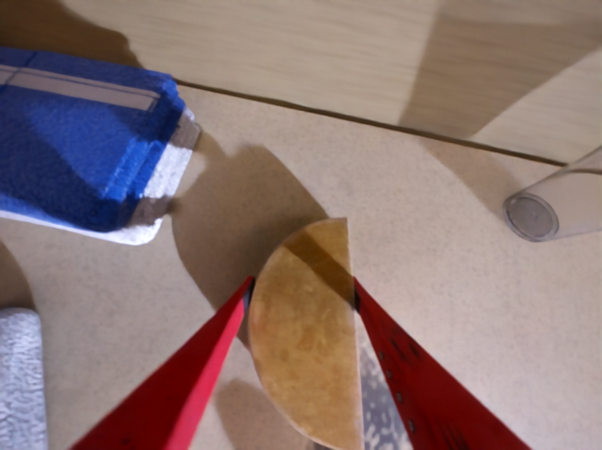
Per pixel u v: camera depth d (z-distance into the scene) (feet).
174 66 0.734
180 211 0.595
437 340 0.515
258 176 0.642
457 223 0.619
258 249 0.569
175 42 0.656
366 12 0.490
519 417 0.471
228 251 0.564
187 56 0.690
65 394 0.450
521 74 0.531
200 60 0.693
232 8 0.542
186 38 0.637
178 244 0.564
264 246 0.573
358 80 0.638
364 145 0.696
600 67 0.484
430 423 0.199
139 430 0.191
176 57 0.702
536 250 0.602
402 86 0.625
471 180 0.670
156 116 0.484
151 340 0.489
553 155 0.719
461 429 0.193
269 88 0.731
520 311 0.546
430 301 0.544
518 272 0.579
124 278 0.531
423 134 0.761
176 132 0.567
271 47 0.607
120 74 0.499
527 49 0.485
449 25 0.478
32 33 0.737
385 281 0.556
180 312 0.511
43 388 0.451
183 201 0.605
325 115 0.782
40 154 0.422
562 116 0.599
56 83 0.480
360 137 0.706
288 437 0.443
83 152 0.426
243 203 0.611
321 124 0.717
